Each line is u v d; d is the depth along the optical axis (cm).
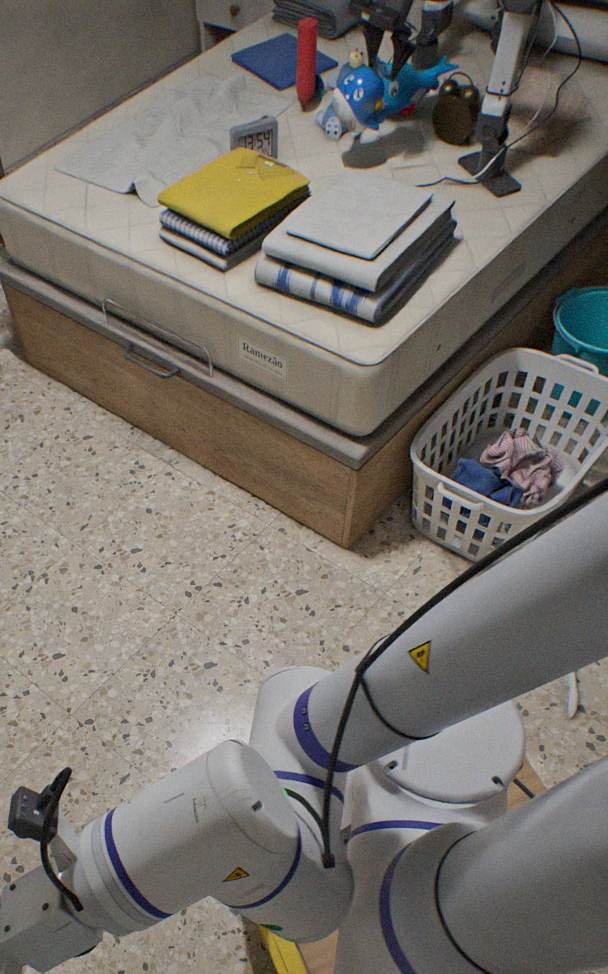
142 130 221.9
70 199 207.7
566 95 208.1
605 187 209.5
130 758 186.9
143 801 59.9
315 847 65.4
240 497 225.8
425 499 199.8
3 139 308.5
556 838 45.0
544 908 46.9
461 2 229.7
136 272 195.8
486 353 208.3
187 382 208.6
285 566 211.8
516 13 164.3
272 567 212.1
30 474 238.0
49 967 65.3
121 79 333.4
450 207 174.0
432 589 203.9
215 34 310.8
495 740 75.7
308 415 191.1
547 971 52.5
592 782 43.3
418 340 173.5
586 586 42.8
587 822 42.4
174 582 212.4
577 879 43.4
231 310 182.4
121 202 204.8
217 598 208.4
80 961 164.2
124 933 61.7
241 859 56.8
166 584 212.3
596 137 200.6
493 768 74.3
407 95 207.5
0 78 294.2
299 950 95.2
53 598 213.3
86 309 220.3
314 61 208.1
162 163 212.0
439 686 53.7
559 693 185.7
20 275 231.4
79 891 59.9
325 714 64.4
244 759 58.2
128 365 222.5
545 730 181.3
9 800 184.2
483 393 225.5
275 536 217.4
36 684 199.8
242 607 206.3
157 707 193.3
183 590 210.8
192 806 56.8
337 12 233.9
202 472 232.1
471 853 55.7
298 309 176.1
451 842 63.7
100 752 188.4
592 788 42.9
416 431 201.2
